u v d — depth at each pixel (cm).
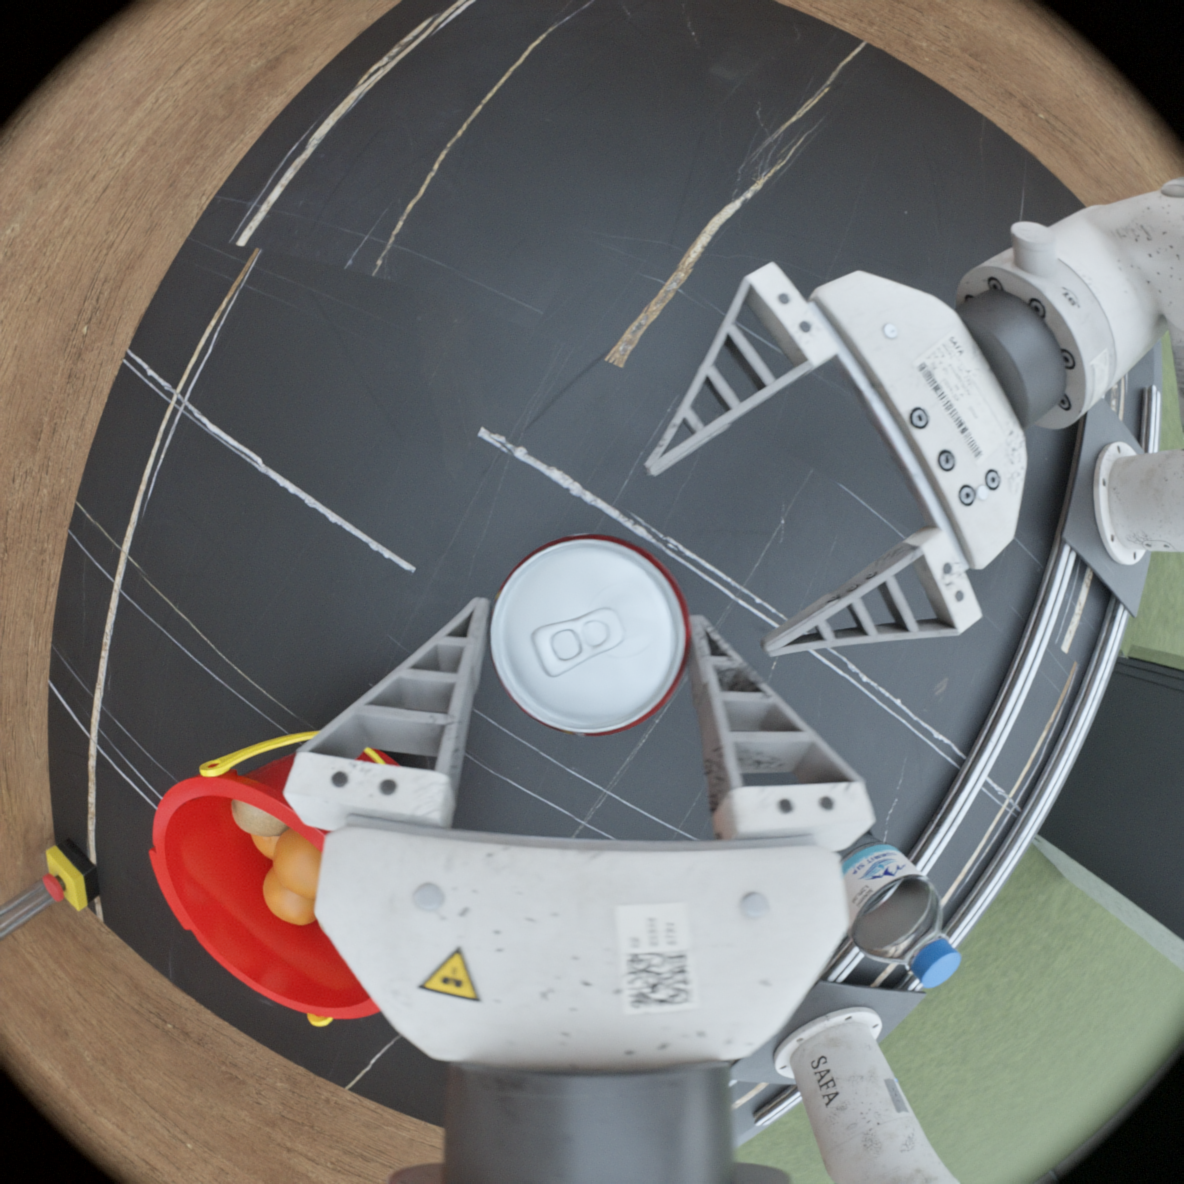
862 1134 22.5
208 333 35.6
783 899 9.5
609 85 32.8
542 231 34.6
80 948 35.7
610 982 8.0
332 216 34.5
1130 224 7.7
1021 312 12.4
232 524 37.2
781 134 33.0
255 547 37.3
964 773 37.2
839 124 32.5
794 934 8.8
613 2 31.0
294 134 33.3
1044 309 11.7
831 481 36.1
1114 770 84.2
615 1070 6.0
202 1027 40.0
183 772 39.5
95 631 38.5
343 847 9.5
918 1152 17.7
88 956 35.8
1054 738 37.6
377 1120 41.1
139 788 40.0
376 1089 43.6
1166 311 8.6
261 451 36.6
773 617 37.1
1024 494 35.6
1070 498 33.2
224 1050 38.8
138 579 37.8
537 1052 6.8
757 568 36.8
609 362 35.6
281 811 21.7
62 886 35.8
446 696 14.5
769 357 35.3
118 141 18.2
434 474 36.6
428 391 36.0
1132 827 68.6
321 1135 34.2
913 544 16.8
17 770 34.3
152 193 26.4
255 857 31.1
